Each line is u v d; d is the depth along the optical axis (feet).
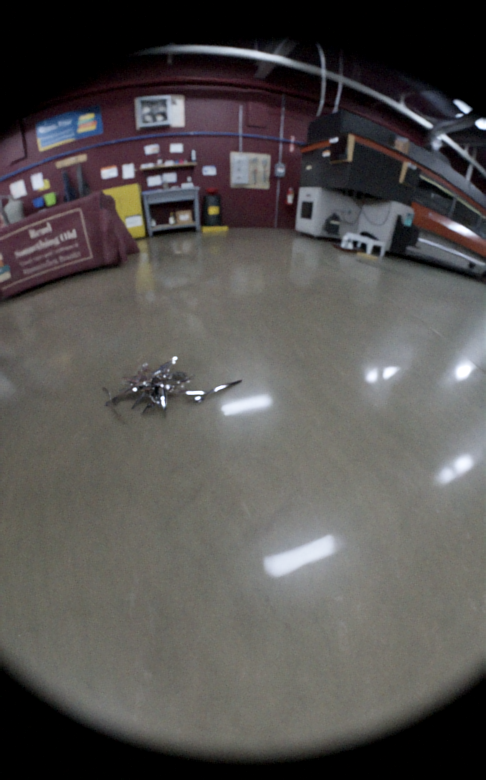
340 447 1.824
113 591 1.009
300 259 6.553
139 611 0.951
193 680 0.694
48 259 5.187
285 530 1.368
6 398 2.093
